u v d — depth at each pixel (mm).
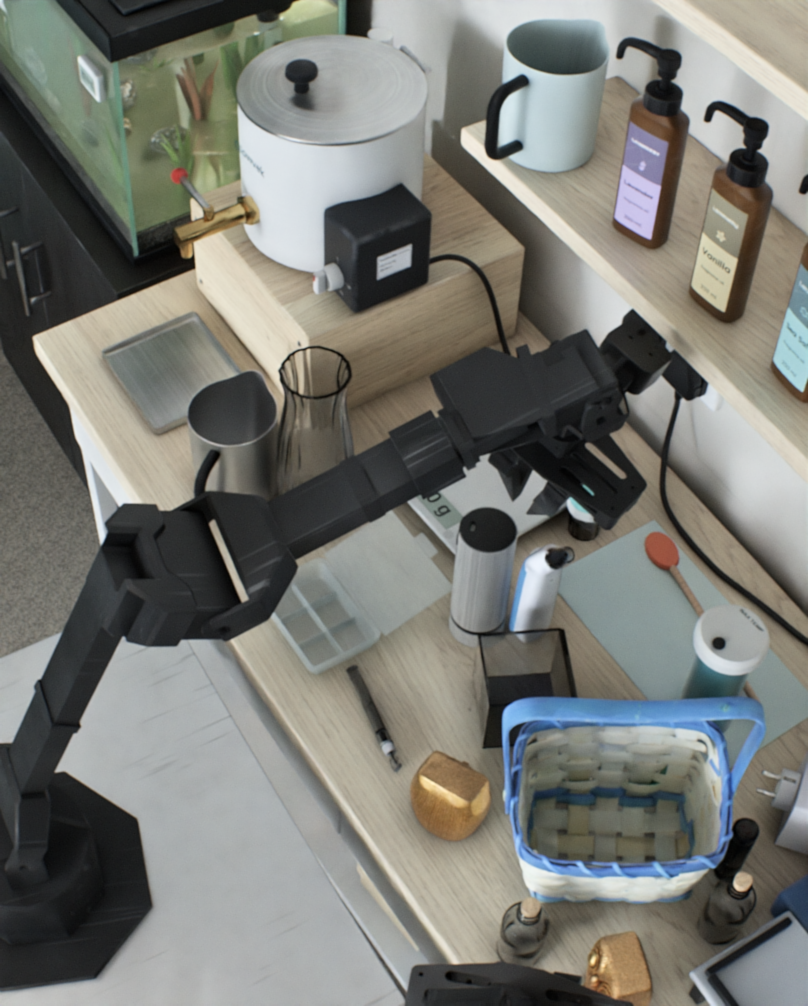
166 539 1021
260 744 2048
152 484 1557
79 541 2481
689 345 1175
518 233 1702
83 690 1050
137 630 1001
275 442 1494
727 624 1301
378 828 1321
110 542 1005
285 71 1440
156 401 1627
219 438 1565
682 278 1222
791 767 1369
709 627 1299
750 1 998
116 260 1829
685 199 1287
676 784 1313
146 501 1543
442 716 1396
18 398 2678
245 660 1428
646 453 1606
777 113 1230
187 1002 1210
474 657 1438
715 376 1162
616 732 1288
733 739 1386
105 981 1218
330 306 1536
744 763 1186
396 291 1528
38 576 2434
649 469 1592
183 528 1037
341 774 1354
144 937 1246
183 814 1323
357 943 1252
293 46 1519
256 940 1250
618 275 1222
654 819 1328
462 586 1381
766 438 1136
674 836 1317
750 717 1132
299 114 1439
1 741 1361
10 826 1126
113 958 1232
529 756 1292
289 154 1442
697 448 1568
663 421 1605
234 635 1017
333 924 1262
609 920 1270
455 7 1603
